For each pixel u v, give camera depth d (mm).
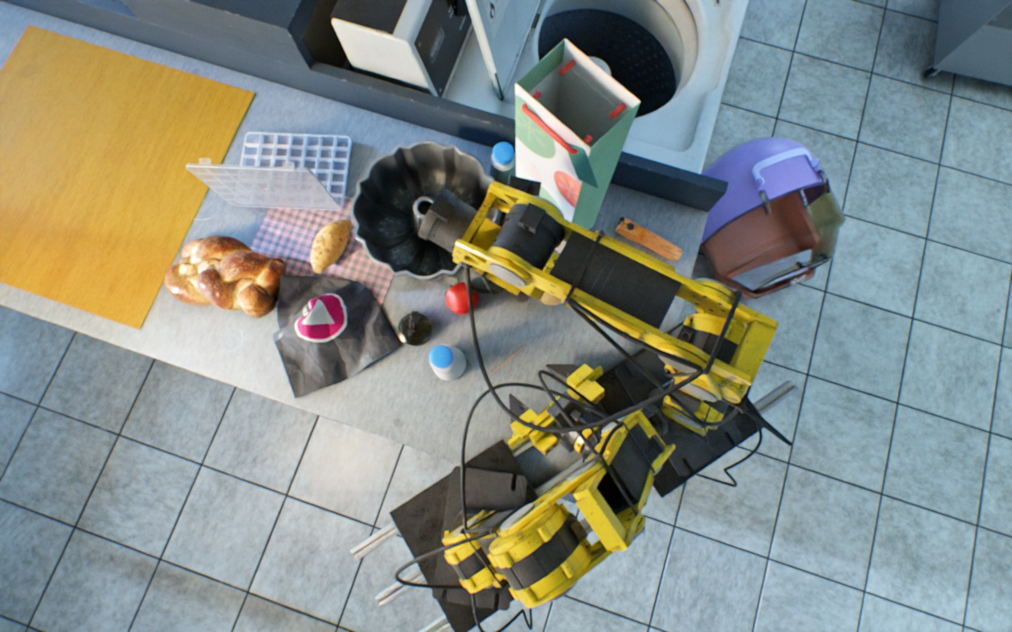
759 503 1747
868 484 1758
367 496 1760
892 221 1954
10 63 1077
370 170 918
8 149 1036
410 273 875
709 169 1756
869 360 1846
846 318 1878
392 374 938
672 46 1237
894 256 1926
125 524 1747
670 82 1378
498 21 934
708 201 963
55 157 1032
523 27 1057
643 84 1507
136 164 1027
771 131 2036
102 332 958
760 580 1698
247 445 1798
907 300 1890
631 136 1041
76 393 1839
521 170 812
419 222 912
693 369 465
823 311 1884
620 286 479
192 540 1735
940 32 2004
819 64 2097
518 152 766
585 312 468
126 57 1078
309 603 1692
